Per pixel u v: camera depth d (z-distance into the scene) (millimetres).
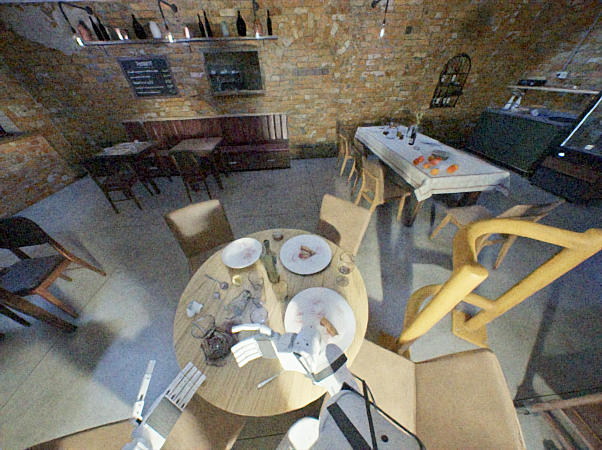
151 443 446
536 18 3295
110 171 2613
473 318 1426
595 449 841
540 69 3500
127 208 3056
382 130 3462
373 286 1839
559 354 1367
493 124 3899
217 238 1669
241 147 3853
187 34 2898
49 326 1631
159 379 1325
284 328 858
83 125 3684
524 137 3409
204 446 788
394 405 870
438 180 1953
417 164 2167
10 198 3001
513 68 3741
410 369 968
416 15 3132
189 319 902
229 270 1118
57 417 1189
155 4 2800
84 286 1935
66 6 2733
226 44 3147
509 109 3899
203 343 820
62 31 2877
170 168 3808
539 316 1575
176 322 893
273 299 968
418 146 2575
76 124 3666
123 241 2447
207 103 3654
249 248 1237
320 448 263
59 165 3683
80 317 1685
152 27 2822
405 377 945
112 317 1677
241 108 3761
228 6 2880
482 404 635
